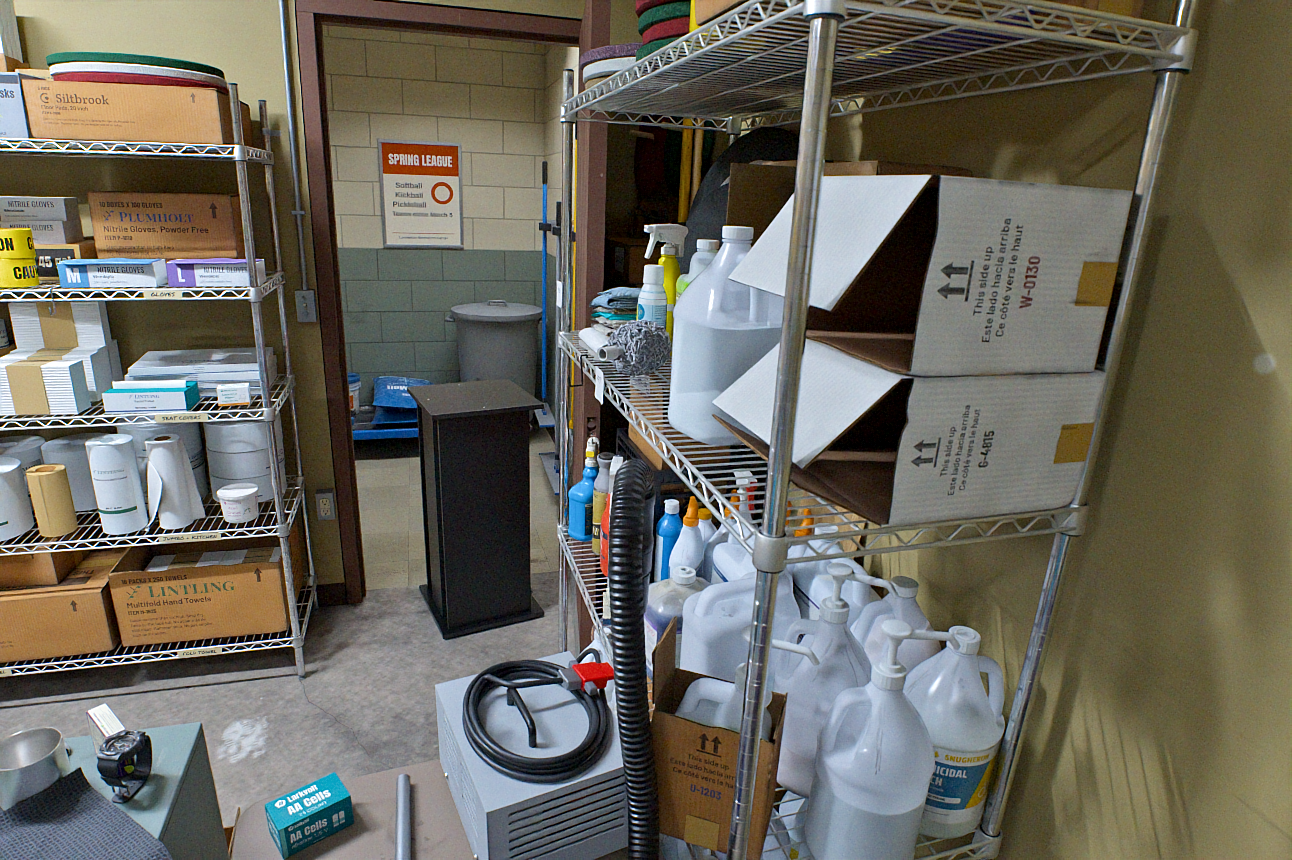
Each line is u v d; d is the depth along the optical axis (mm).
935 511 824
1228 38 744
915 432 782
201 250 2145
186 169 2320
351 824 1090
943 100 1172
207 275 2044
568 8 2497
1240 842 772
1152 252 846
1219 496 785
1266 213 722
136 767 1013
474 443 2581
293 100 2348
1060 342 802
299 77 2332
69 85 1780
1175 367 827
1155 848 872
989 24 660
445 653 2656
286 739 2198
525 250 4939
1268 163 717
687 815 1020
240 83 2290
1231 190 754
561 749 1036
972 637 1018
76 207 2167
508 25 2460
